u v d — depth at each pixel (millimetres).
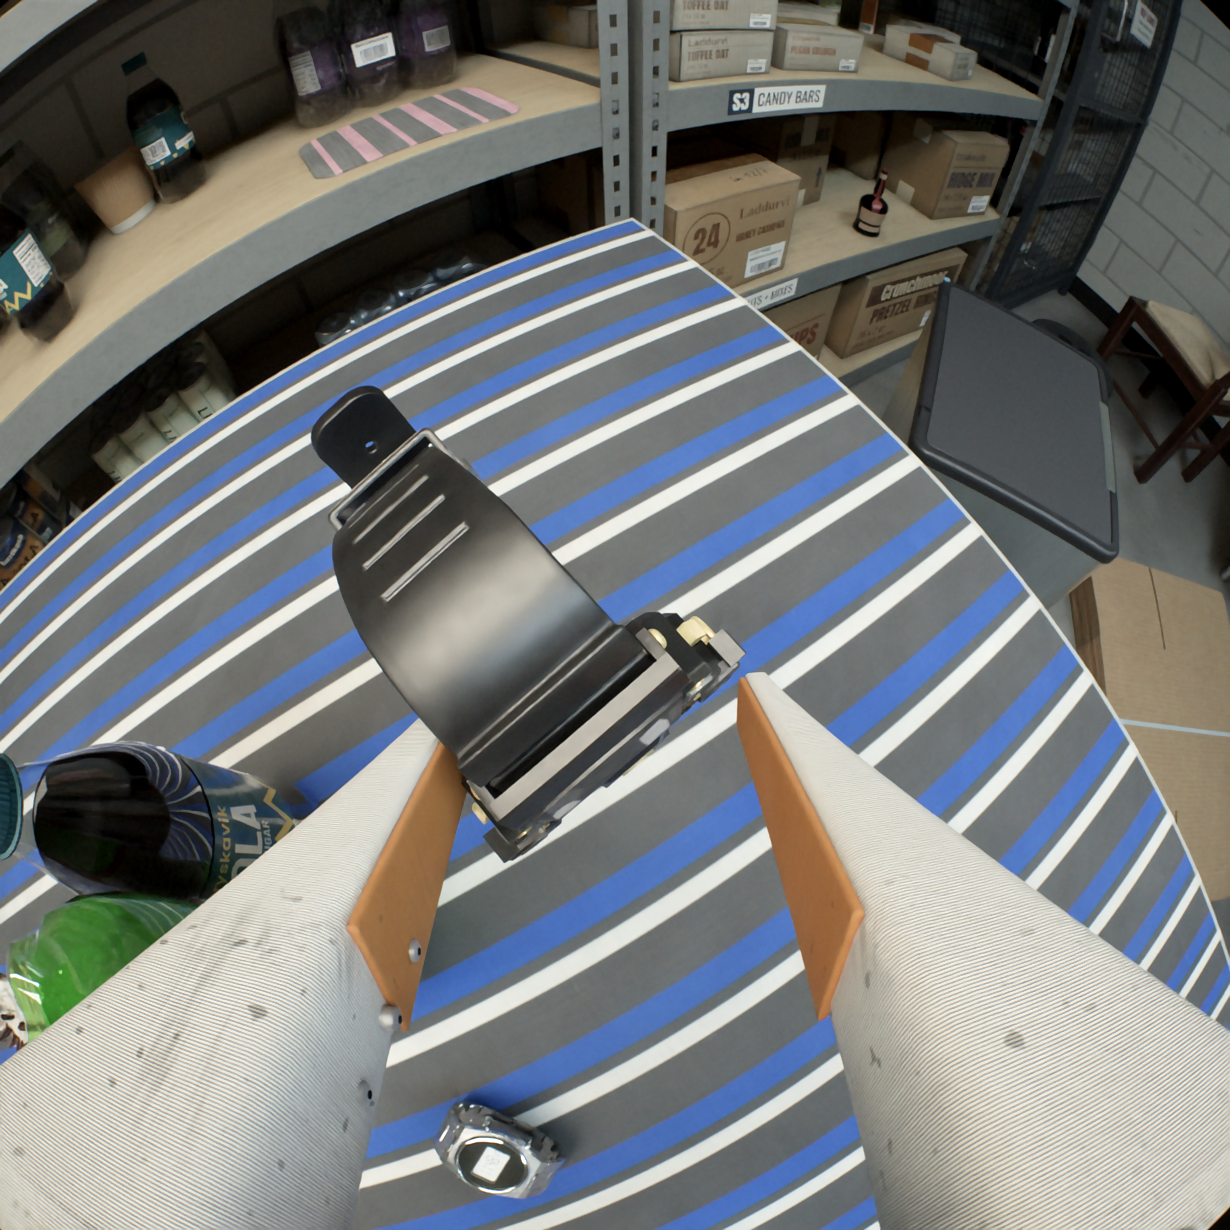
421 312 483
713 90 538
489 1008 277
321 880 51
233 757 332
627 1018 274
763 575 371
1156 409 1537
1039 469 629
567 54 602
